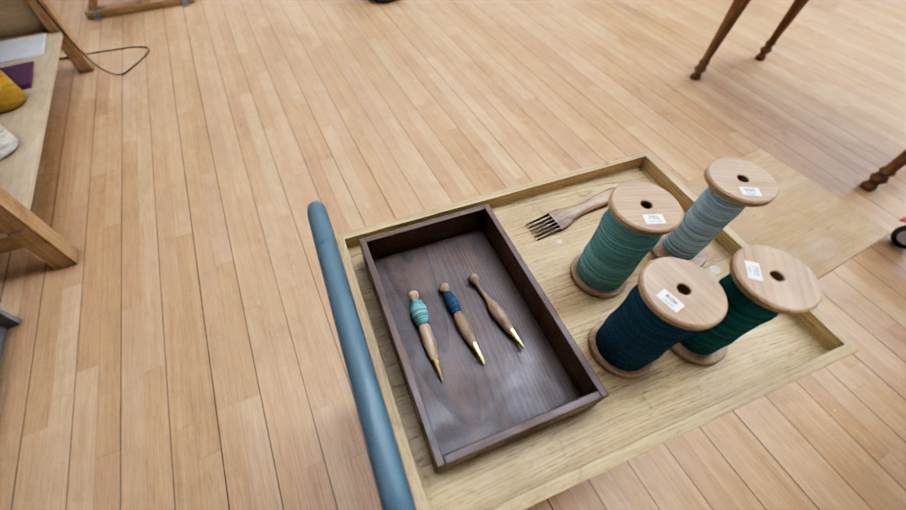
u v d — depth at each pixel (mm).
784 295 369
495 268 558
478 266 560
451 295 512
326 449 1073
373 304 528
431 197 1641
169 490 1013
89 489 1012
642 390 463
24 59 1848
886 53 2398
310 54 2326
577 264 550
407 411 447
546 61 2304
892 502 1012
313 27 2529
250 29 2505
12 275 1395
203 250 1467
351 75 2194
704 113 2012
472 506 393
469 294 533
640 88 2144
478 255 572
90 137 1852
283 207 1600
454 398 451
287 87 2117
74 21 2547
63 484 1018
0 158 1423
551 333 478
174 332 1272
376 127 1918
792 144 1870
